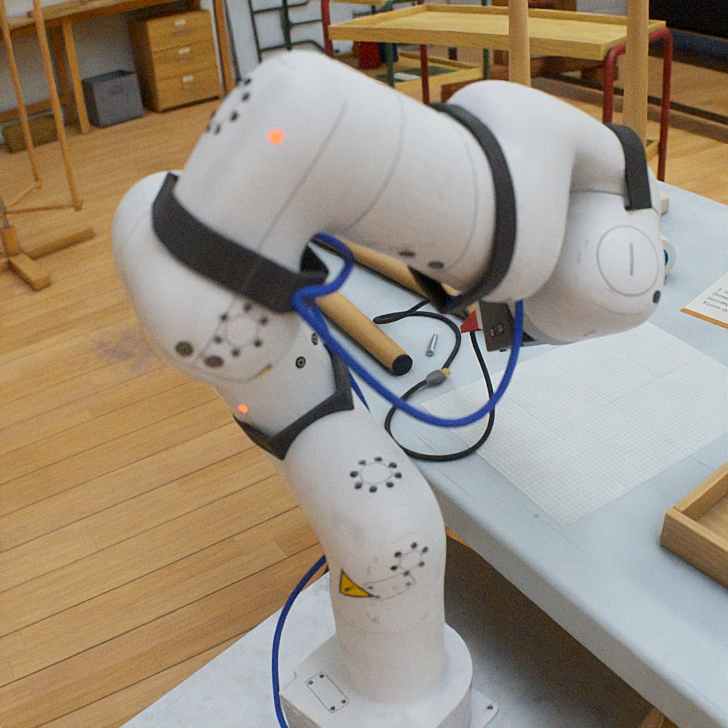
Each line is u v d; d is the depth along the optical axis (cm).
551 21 210.1
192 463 188.3
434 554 48.6
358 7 598.0
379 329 84.1
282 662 69.3
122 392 217.3
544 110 40.7
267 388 53.0
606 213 45.3
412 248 38.4
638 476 64.7
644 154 45.8
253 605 149.1
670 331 84.3
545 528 60.6
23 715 126.5
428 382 77.9
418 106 36.4
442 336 86.6
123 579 156.2
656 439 68.6
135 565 159.6
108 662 137.6
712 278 94.4
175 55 493.5
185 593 152.5
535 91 41.8
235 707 65.1
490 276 39.3
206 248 33.0
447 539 81.7
